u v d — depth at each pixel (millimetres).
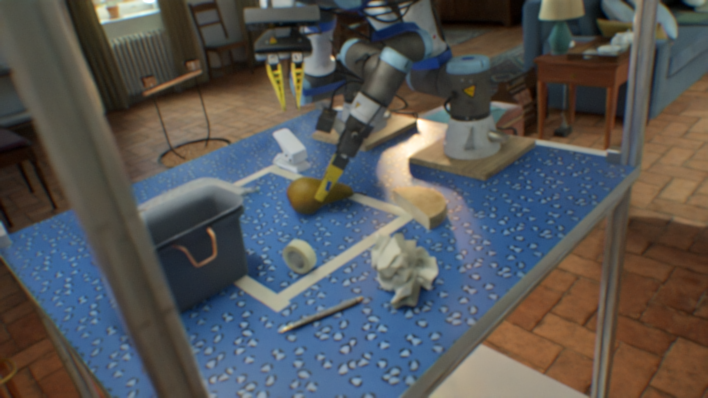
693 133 3231
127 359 734
